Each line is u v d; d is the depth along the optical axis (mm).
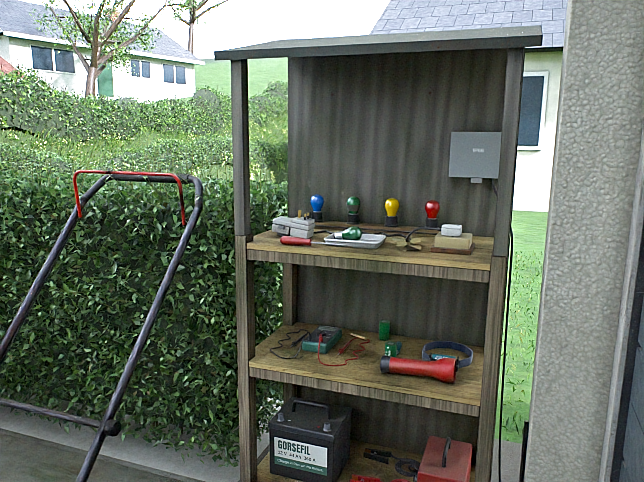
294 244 1421
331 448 1573
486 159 1479
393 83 1593
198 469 1853
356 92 1636
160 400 1834
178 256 1392
